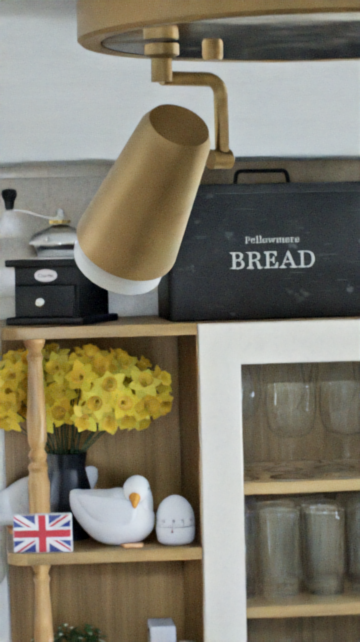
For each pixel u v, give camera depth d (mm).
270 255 2900
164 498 3147
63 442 3126
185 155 921
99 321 2920
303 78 1448
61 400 2947
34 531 2837
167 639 2938
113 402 2864
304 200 2902
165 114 931
